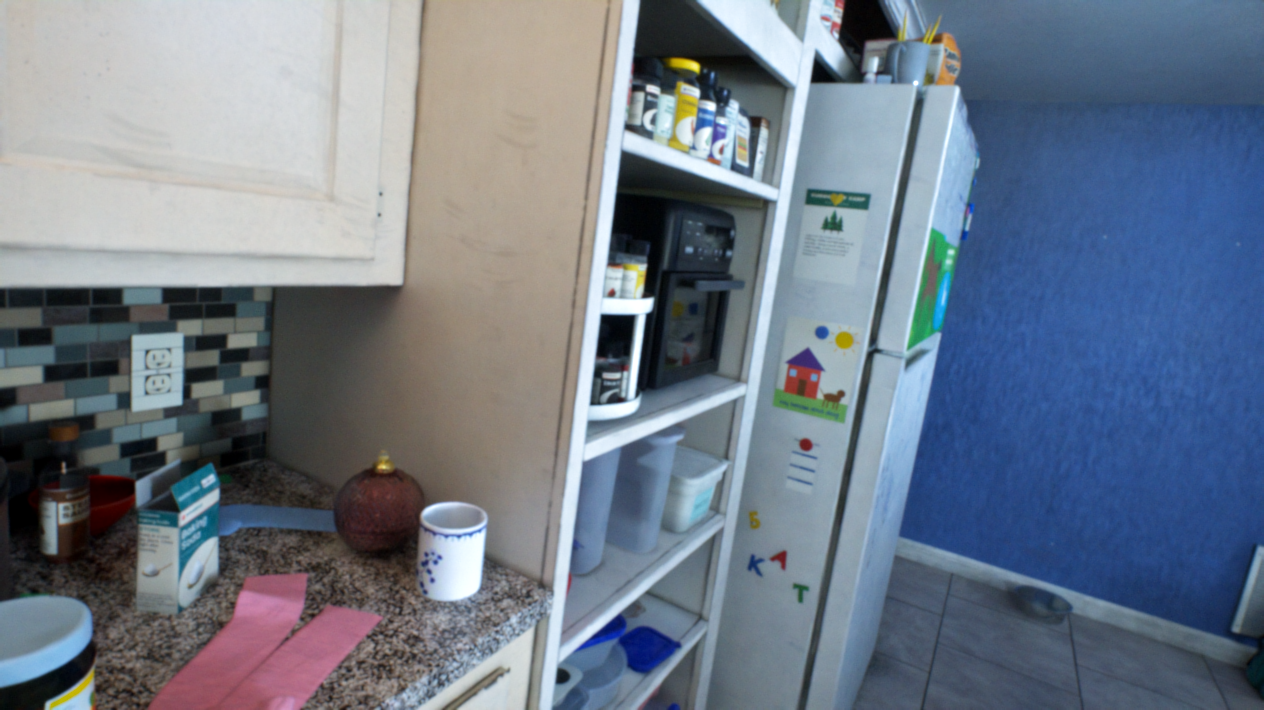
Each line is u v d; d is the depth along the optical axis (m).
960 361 3.091
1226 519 2.665
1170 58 2.154
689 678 1.580
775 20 1.174
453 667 0.735
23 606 0.491
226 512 0.980
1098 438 2.853
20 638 0.458
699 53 1.404
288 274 0.831
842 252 1.505
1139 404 2.773
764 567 1.661
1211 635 2.715
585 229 0.825
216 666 0.670
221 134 0.713
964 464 3.118
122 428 0.990
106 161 0.635
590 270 0.826
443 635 0.768
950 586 3.035
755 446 1.647
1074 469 2.905
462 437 0.957
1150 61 2.205
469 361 0.938
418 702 0.695
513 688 0.898
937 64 1.835
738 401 1.452
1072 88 2.615
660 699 1.625
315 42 0.782
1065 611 2.863
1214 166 2.595
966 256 3.044
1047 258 2.890
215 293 1.067
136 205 0.658
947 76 1.871
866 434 1.513
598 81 0.799
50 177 0.597
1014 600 2.982
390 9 0.859
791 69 1.291
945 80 1.858
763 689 1.689
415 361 0.991
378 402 1.039
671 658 1.378
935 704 2.196
